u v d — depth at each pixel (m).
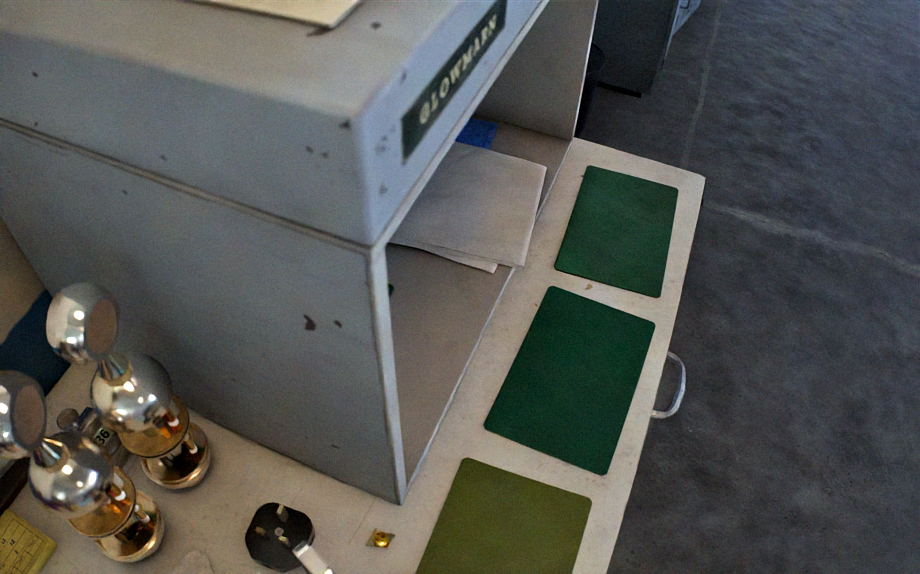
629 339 0.717
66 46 0.301
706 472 1.433
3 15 0.323
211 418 0.625
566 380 0.681
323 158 0.284
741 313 1.739
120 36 0.301
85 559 0.532
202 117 0.297
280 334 0.421
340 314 0.371
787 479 1.416
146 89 0.299
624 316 0.738
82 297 0.398
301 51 0.290
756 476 1.424
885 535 1.309
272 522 0.551
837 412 1.532
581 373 0.687
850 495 1.381
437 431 0.630
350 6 0.313
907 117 2.418
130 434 0.520
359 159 0.276
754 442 1.482
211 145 0.310
